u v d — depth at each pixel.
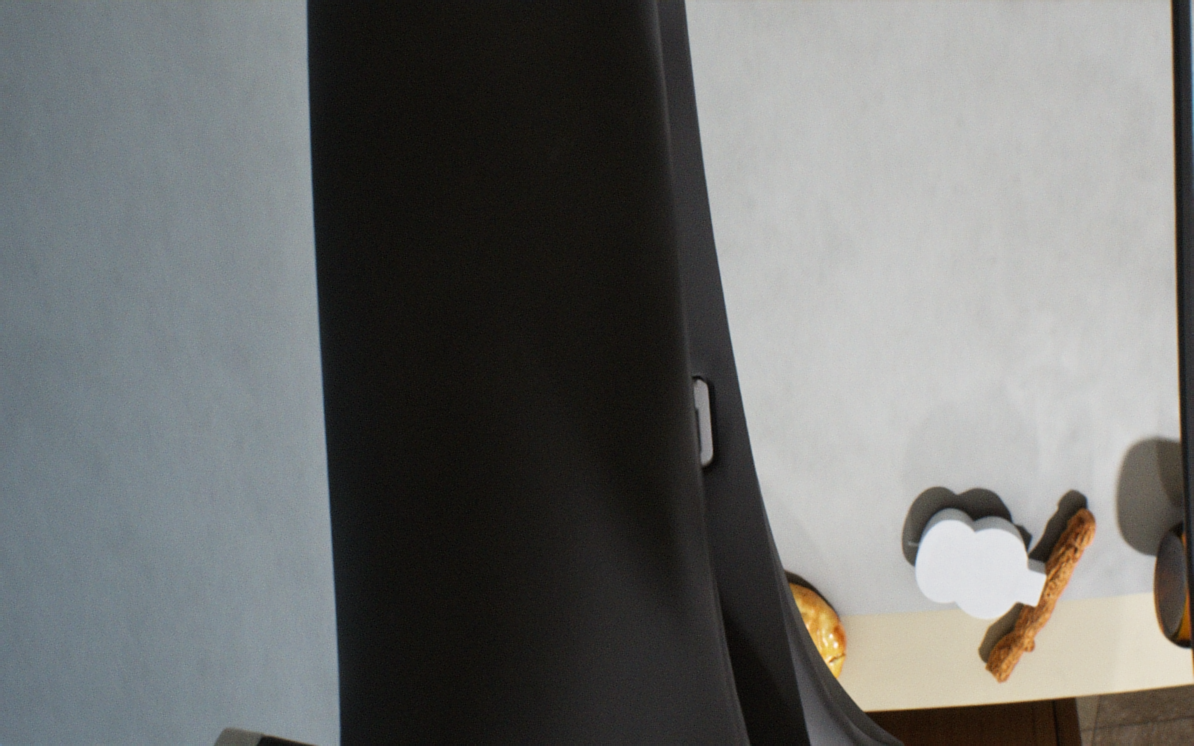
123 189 0.360
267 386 0.446
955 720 0.727
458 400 0.086
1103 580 0.573
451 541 0.085
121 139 0.358
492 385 0.086
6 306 0.301
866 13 0.459
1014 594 0.567
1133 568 0.565
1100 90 0.449
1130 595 0.576
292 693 0.461
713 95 0.493
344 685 0.096
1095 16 0.434
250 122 0.422
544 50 0.089
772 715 0.140
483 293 0.086
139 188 0.369
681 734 0.091
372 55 0.090
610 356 0.089
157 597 0.372
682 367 0.098
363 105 0.090
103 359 0.348
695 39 0.482
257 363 0.440
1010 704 0.723
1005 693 0.628
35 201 0.314
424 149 0.087
